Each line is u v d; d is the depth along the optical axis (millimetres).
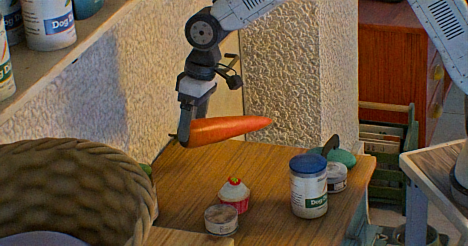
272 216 2153
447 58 1978
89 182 1160
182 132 2117
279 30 2821
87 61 2042
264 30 2836
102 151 1140
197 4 2560
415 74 3591
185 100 2087
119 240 1137
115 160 1127
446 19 1943
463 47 1961
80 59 2013
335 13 2933
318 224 2115
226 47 2709
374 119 3732
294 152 2384
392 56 3589
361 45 3611
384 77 3639
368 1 3728
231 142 2444
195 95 2080
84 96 2047
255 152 2395
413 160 2285
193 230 2125
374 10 3649
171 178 2315
